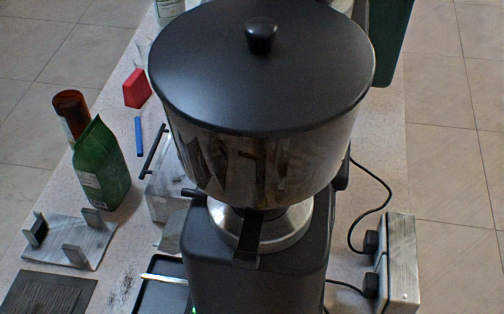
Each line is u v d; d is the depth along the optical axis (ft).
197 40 1.433
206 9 1.562
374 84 3.738
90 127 2.973
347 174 2.901
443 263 6.295
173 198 3.018
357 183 3.480
